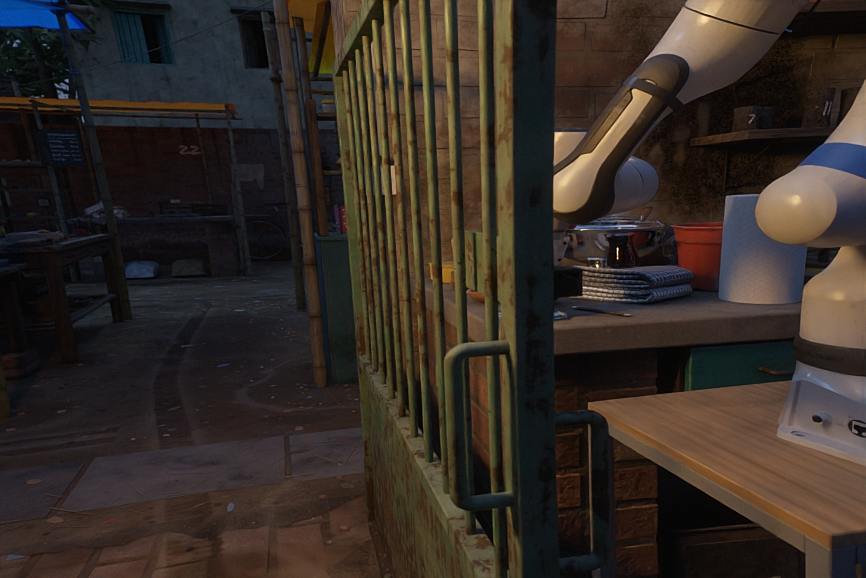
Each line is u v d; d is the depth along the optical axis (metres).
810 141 1.819
